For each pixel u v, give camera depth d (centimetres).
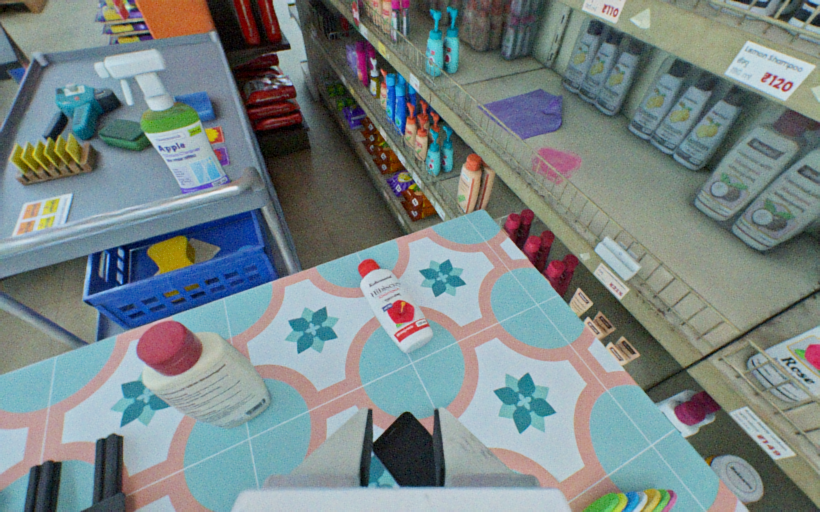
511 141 84.3
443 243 65.7
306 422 45.7
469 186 105.6
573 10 97.7
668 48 41.8
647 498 37.2
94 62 105.9
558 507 8.2
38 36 330.3
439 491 8.5
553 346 53.2
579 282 100.3
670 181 76.0
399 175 174.1
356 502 8.3
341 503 8.2
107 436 42.4
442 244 65.5
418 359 51.4
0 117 242.8
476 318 55.9
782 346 45.3
